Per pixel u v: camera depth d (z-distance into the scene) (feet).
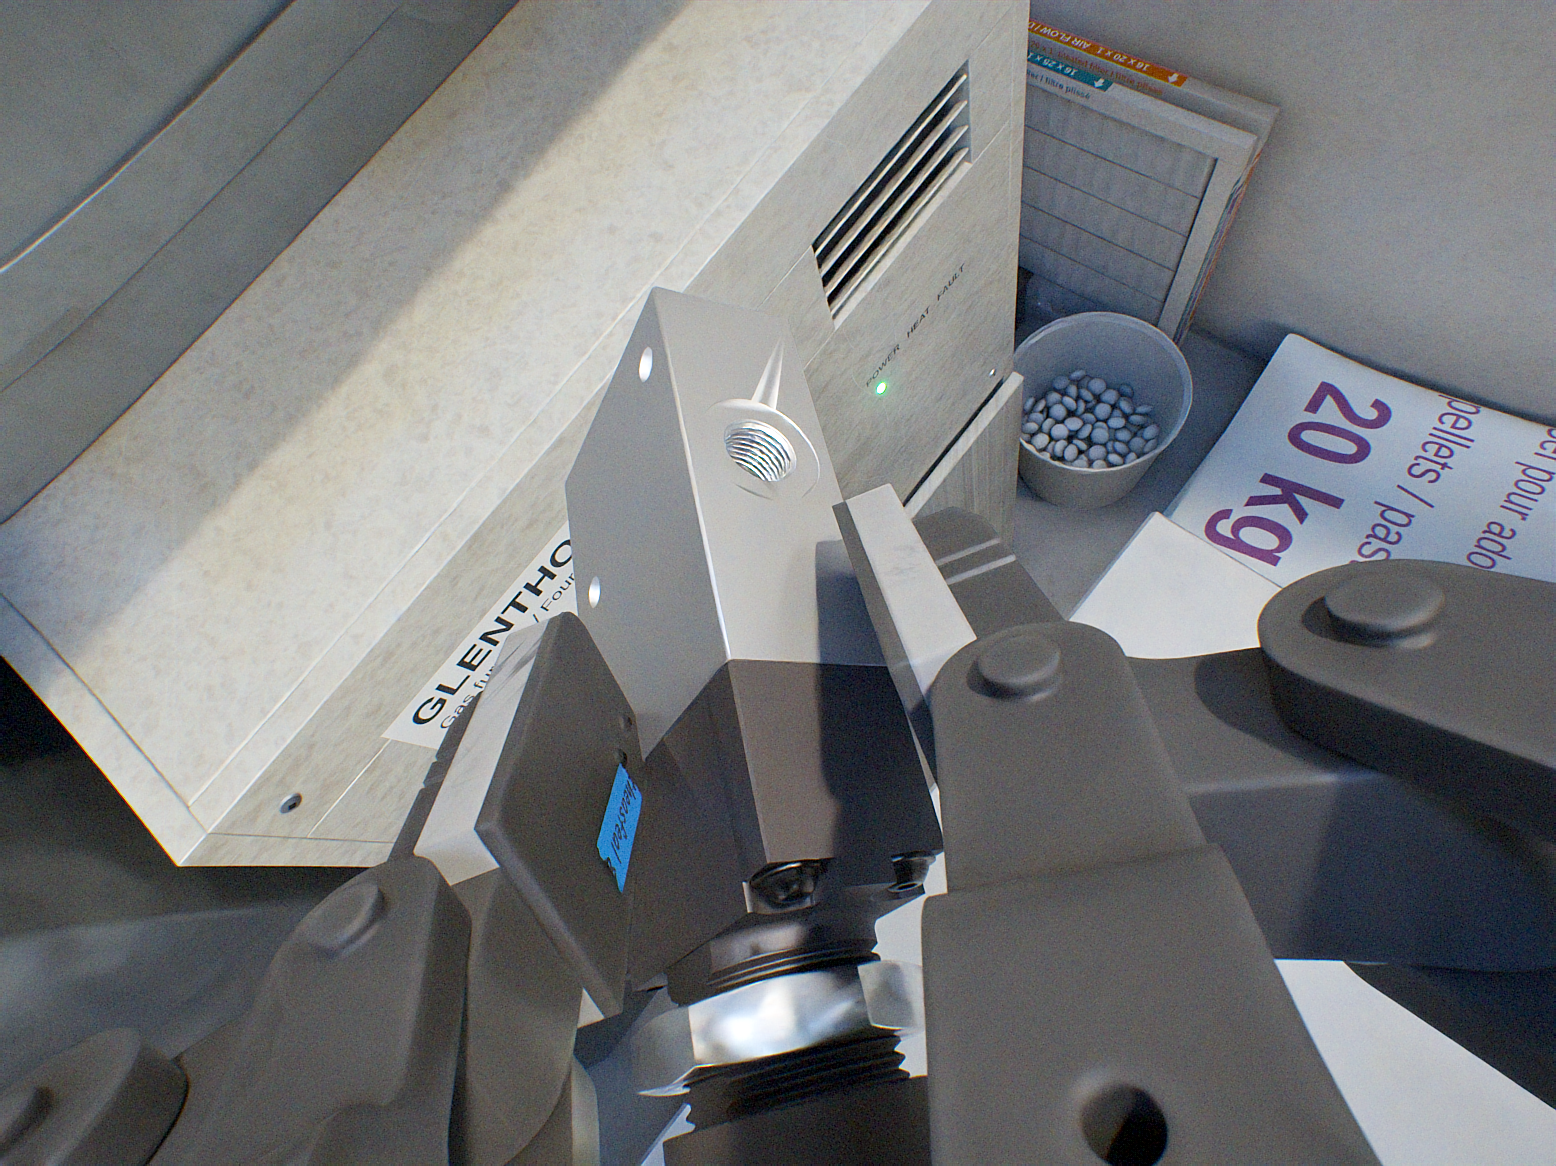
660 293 0.383
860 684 0.308
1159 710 0.186
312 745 1.128
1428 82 2.729
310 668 1.120
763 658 0.294
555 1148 0.208
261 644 1.146
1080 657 0.183
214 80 1.178
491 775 0.241
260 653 1.142
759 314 0.407
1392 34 2.686
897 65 1.276
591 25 1.388
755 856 0.262
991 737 0.173
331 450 1.226
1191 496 3.409
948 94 1.441
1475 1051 0.174
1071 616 1.148
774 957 0.279
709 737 0.296
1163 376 3.723
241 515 1.223
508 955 0.216
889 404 1.955
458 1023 0.182
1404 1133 0.923
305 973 0.192
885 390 1.894
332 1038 0.172
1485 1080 0.925
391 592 1.129
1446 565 0.167
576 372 1.178
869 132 1.315
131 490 1.281
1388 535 3.058
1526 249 2.961
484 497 1.145
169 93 1.163
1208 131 3.066
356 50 1.279
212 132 1.203
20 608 1.250
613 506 0.405
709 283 1.220
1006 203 1.834
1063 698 0.175
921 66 1.323
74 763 1.372
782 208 1.254
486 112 1.377
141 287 1.253
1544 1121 0.914
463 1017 0.198
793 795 0.271
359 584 1.143
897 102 1.327
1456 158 2.849
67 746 1.398
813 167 1.256
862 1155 0.246
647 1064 0.286
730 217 1.206
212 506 1.240
